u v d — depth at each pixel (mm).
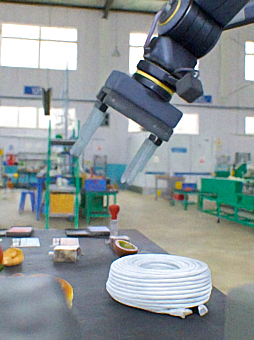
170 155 16112
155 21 539
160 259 722
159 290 598
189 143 16257
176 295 599
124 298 619
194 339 516
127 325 558
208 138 16391
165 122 565
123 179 593
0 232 1283
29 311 154
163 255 743
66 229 1354
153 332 536
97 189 7581
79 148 553
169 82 529
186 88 480
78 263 908
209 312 614
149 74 542
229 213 8442
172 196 12436
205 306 641
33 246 1088
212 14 532
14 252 876
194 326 559
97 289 719
